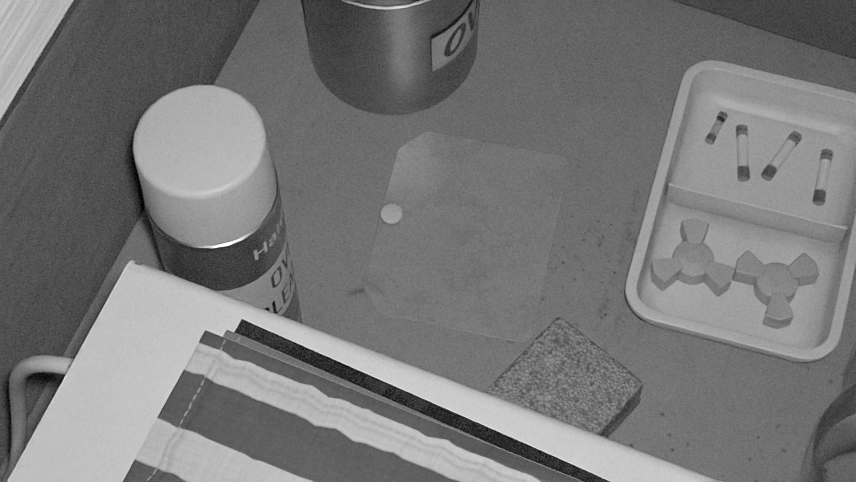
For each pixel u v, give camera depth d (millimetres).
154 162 723
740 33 979
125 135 886
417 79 929
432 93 946
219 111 735
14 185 783
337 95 957
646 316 874
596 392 853
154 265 915
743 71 939
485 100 960
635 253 890
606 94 962
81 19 791
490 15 986
